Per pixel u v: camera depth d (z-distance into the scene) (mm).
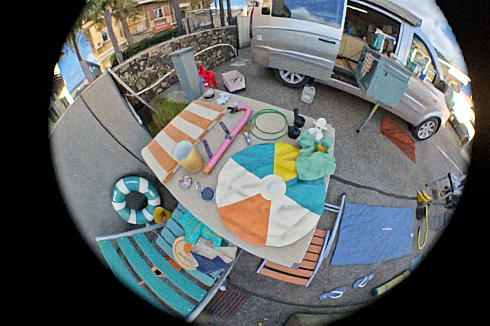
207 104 608
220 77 2476
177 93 1816
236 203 301
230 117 569
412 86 834
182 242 313
